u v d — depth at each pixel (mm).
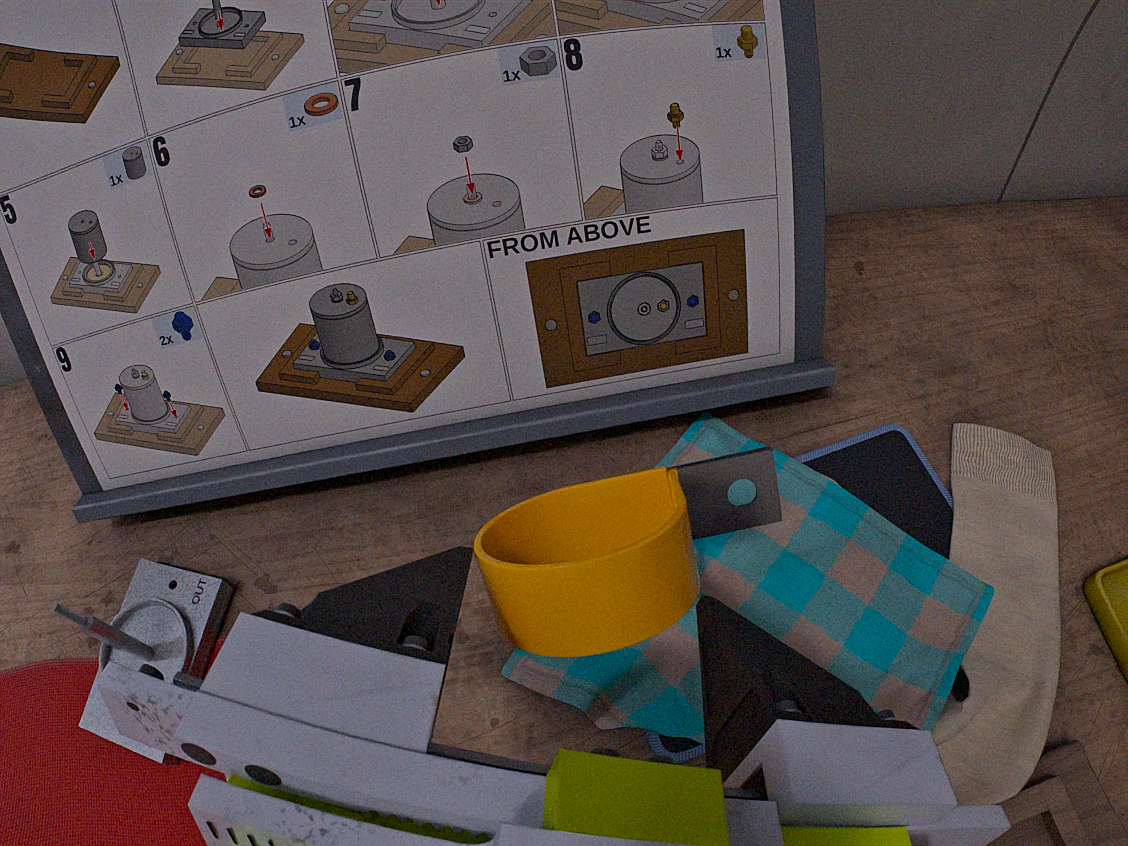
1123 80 374
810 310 334
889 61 355
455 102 267
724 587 300
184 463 332
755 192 301
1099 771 233
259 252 286
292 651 110
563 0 250
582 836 83
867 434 348
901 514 318
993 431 335
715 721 152
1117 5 327
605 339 328
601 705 274
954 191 457
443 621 136
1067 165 441
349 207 282
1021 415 350
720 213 304
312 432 333
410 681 112
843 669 270
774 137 289
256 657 107
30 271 268
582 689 268
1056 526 303
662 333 330
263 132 260
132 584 314
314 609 126
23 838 247
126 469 329
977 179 448
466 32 252
